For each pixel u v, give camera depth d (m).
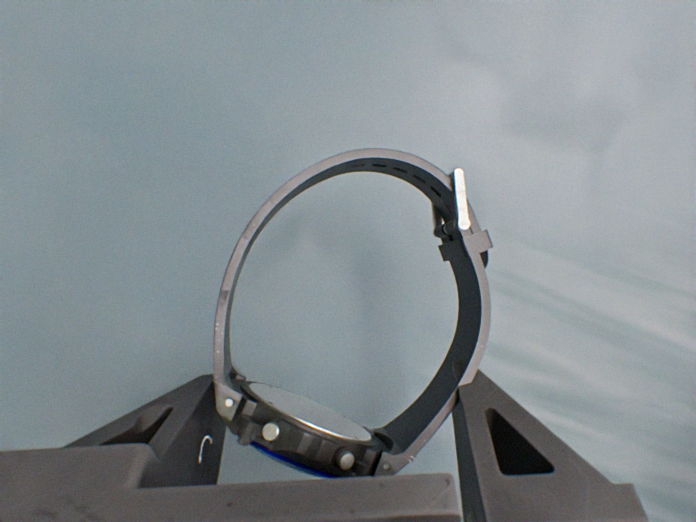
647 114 0.211
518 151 0.212
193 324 0.219
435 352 0.219
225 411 0.125
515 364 0.219
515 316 0.217
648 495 0.222
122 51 0.211
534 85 0.210
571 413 0.220
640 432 0.220
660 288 0.216
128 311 0.219
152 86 0.212
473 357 0.140
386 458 0.131
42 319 0.219
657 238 0.214
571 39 0.209
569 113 0.211
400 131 0.212
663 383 0.219
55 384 0.221
